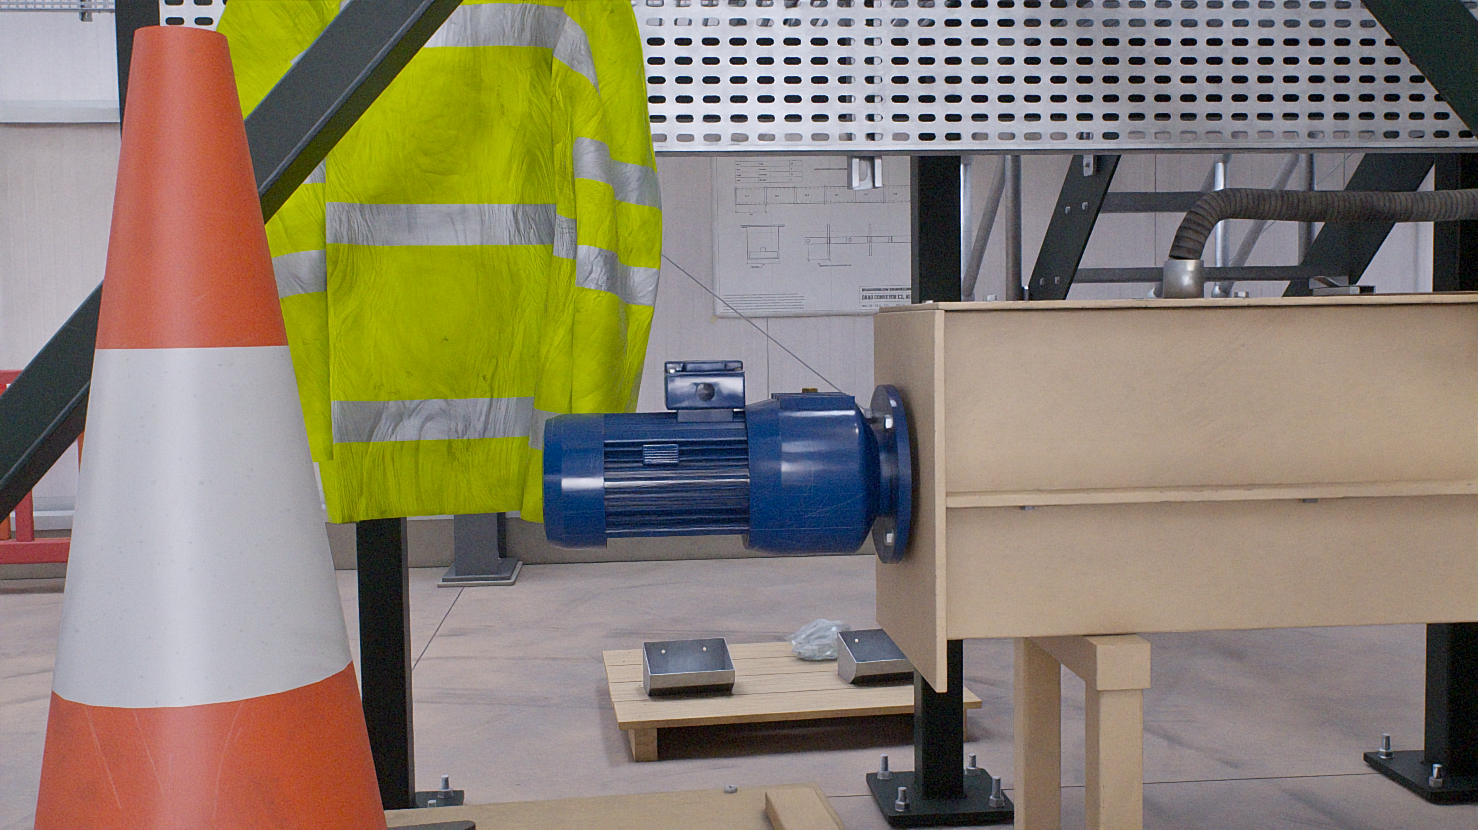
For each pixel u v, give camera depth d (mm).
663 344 6800
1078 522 1490
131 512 657
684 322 6801
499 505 1723
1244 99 3197
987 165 6873
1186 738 3726
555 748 3724
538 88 1696
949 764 3194
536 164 1701
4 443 1161
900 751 3651
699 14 1788
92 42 6492
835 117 1811
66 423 1113
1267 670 4429
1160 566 1501
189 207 672
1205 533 1503
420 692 4321
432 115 1672
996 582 1487
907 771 3391
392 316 1682
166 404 661
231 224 683
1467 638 3277
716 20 6719
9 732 3954
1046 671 1752
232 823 651
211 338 670
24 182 6509
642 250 1751
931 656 1462
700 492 1520
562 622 5315
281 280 1664
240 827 652
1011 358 1473
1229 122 1854
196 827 645
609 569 6461
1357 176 3731
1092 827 1500
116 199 683
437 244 1683
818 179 6800
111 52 6502
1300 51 1855
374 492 1673
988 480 1479
